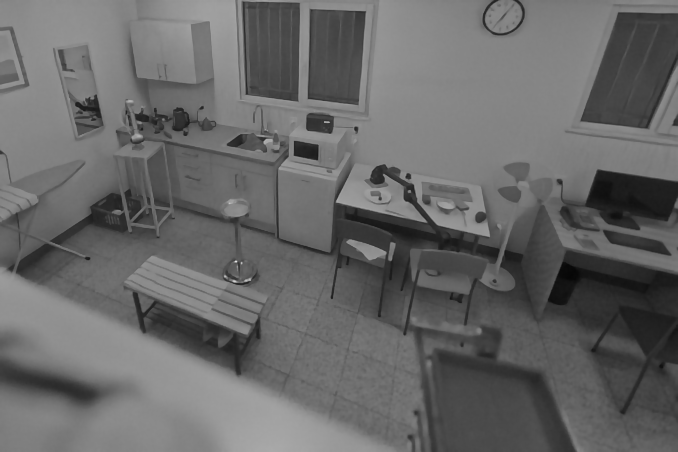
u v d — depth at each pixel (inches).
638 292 117.96
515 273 125.45
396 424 82.20
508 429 46.80
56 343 25.82
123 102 157.86
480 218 104.54
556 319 108.26
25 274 123.88
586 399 87.40
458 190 119.01
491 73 112.15
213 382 23.35
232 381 23.42
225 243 139.81
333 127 130.53
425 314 109.78
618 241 96.83
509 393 50.91
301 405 85.81
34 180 116.49
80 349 25.40
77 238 141.57
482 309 111.48
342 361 95.96
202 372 23.95
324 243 132.03
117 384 14.92
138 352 25.22
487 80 113.30
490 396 50.52
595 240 97.96
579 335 103.38
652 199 100.02
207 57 147.08
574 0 97.92
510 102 112.97
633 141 104.17
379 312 108.49
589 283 121.40
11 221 120.15
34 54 119.06
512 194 108.83
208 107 160.65
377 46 122.81
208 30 144.84
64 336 26.33
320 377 91.99
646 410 84.77
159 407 14.44
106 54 145.70
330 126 128.60
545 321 107.59
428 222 103.85
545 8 101.00
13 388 10.96
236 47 144.23
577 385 90.47
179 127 153.71
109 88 149.67
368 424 82.17
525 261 124.64
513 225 126.52
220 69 150.95
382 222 147.03
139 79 164.66
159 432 12.87
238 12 139.46
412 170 133.93
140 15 157.11
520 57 107.58
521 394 50.80
